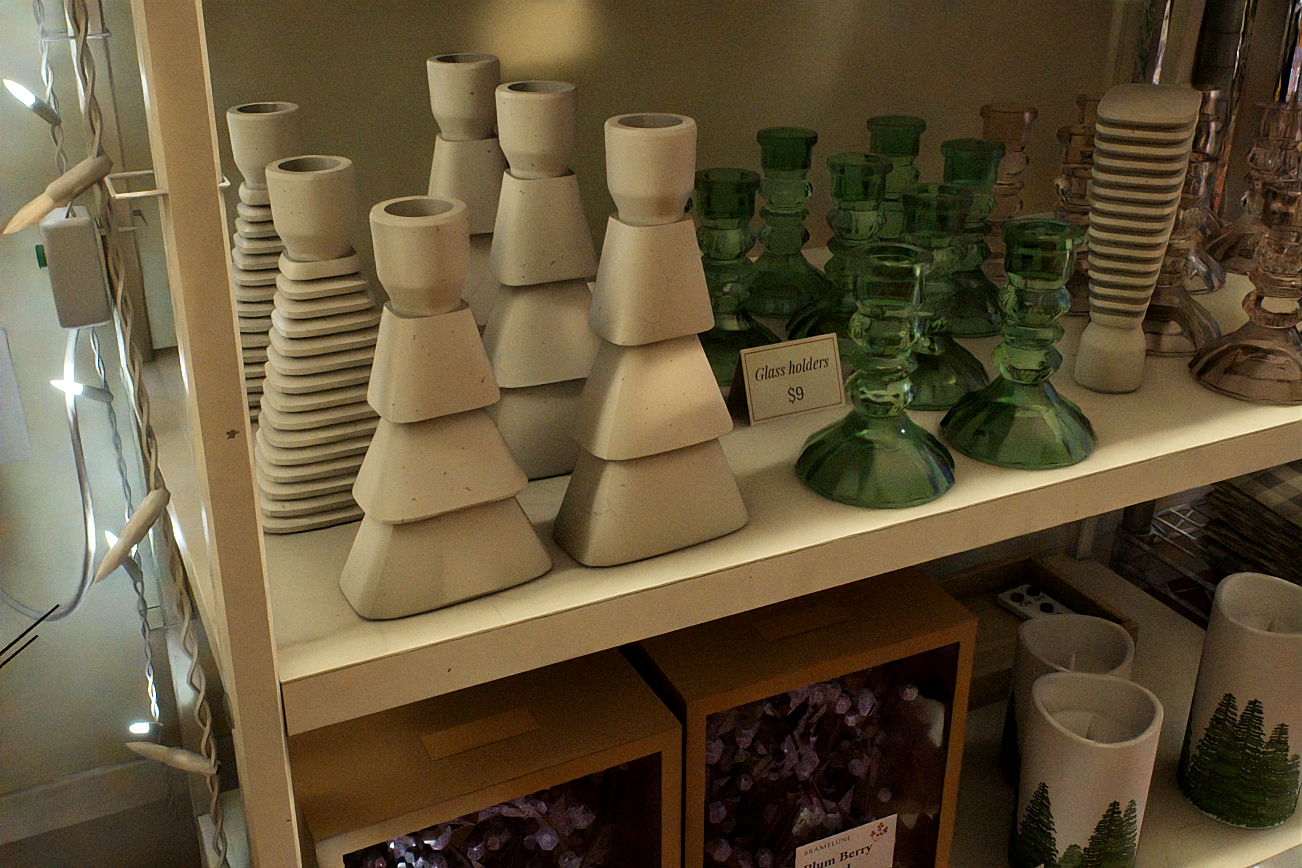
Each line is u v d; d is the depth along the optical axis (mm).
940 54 980
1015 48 1008
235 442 415
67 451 810
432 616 498
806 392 666
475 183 629
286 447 546
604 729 585
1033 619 901
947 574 1099
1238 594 866
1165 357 736
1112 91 654
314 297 527
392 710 598
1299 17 1117
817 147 964
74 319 700
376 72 804
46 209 393
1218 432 646
